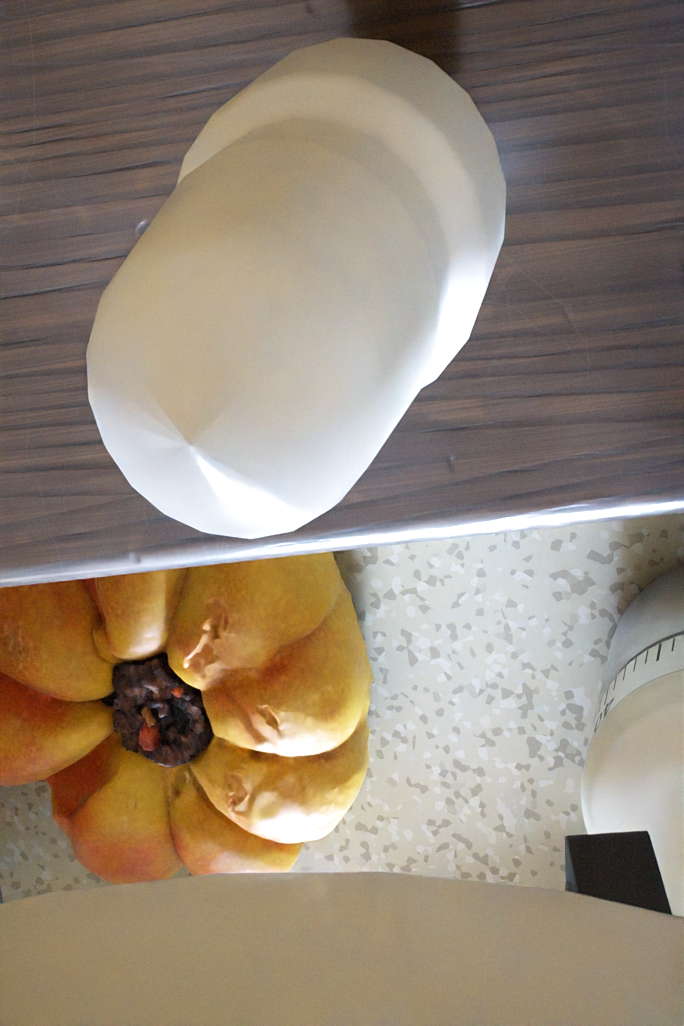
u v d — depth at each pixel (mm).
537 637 468
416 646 478
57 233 343
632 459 334
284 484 226
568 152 314
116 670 467
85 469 362
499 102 314
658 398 328
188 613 450
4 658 469
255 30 319
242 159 242
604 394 330
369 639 481
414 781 495
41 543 371
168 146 331
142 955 57
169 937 58
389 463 346
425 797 496
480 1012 54
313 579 451
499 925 60
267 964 56
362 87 260
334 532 355
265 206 228
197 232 224
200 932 58
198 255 221
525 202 320
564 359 329
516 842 495
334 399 222
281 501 227
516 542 459
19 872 541
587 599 461
